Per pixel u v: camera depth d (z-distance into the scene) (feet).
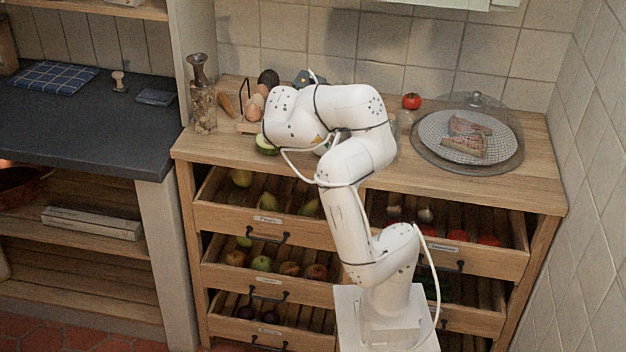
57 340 6.719
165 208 5.194
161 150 5.057
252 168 4.788
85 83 5.977
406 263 3.545
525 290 5.104
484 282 6.064
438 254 5.013
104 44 6.060
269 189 5.882
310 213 5.322
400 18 5.289
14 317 6.962
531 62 5.295
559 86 5.225
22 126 5.289
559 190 4.576
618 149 3.667
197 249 5.650
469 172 4.680
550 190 4.572
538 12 5.009
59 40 6.143
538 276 5.017
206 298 6.191
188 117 5.297
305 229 5.150
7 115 5.431
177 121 5.447
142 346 6.695
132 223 5.912
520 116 5.481
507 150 4.923
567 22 5.014
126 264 7.149
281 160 4.776
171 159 5.026
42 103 5.628
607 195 3.736
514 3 4.004
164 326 6.350
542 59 5.258
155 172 4.812
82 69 6.113
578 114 4.569
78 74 6.016
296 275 5.855
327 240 5.179
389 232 3.531
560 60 5.230
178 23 4.747
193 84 4.824
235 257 5.988
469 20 5.175
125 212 6.277
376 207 5.710
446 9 5.153
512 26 5.135
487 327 5.461
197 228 5.425
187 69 5.095
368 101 3.248
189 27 5.000
